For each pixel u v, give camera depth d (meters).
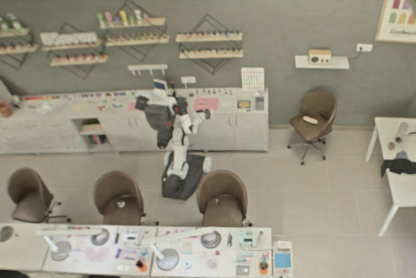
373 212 4.311
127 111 4.196
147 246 3.170
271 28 3.753
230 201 3.818
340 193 4.461
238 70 4.218
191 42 3.881
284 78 4.322
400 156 3.743
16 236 3.192
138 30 3.723
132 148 4.688
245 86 4.353
